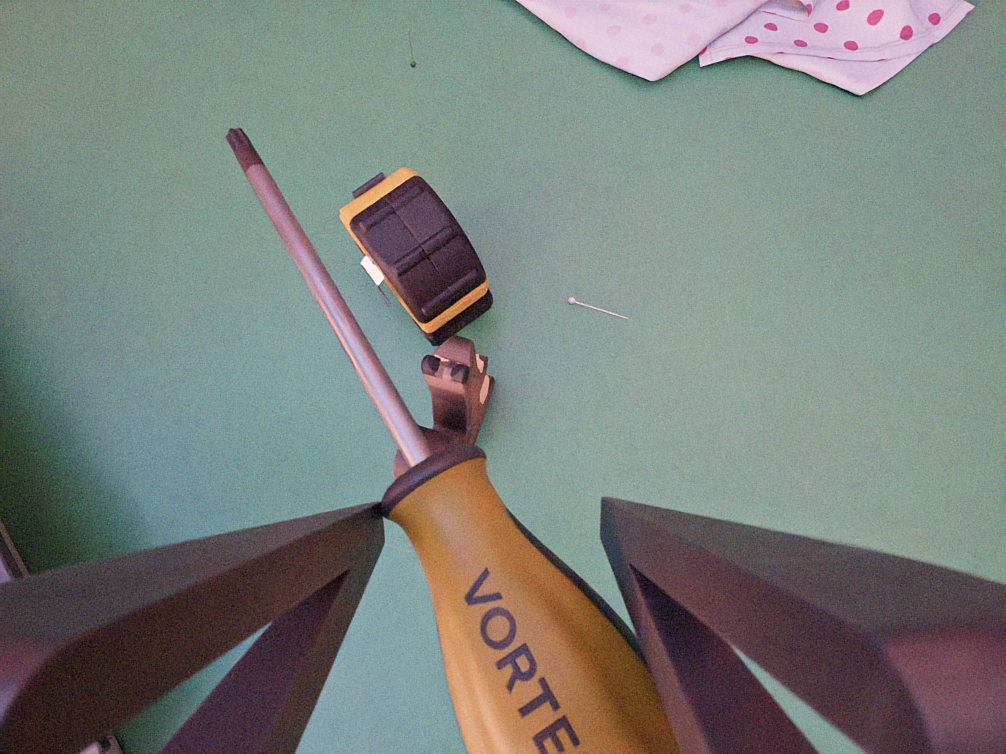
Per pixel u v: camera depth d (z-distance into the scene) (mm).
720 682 74
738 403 266
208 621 56
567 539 255
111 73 360
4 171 344
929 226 284
